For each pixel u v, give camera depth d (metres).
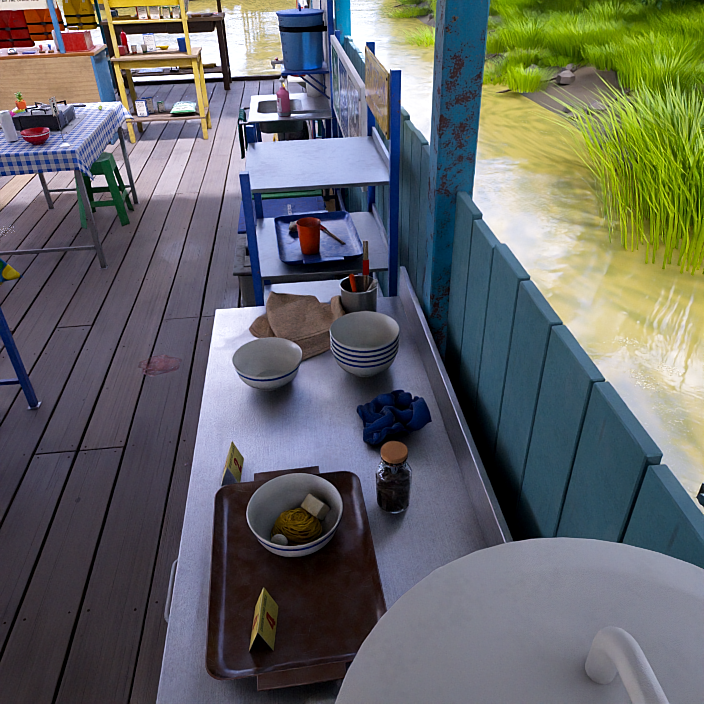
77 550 2.094
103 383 2.894
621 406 0.692
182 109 6.133
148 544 2.107
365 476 1.157
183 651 0.884
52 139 3.627
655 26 8.988
